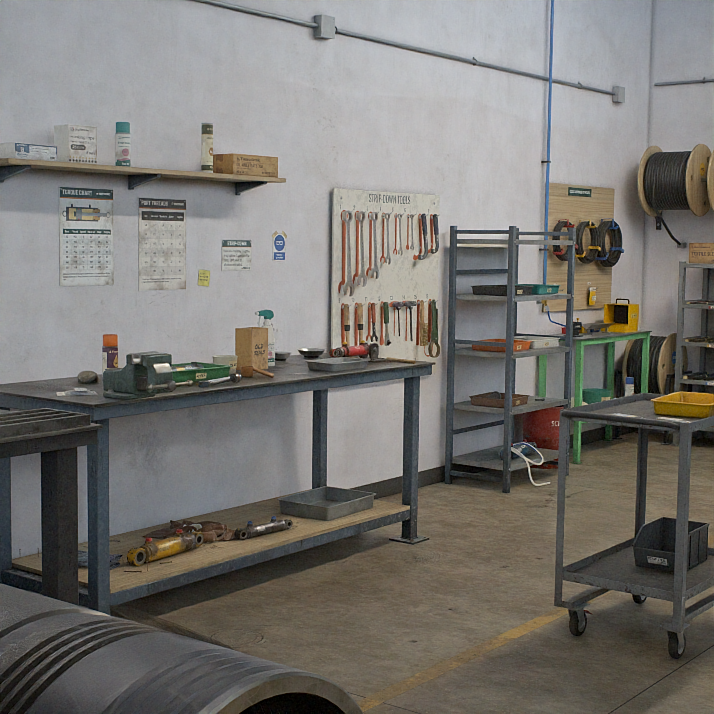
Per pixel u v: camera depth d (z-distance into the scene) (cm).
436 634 474.4
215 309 605.8
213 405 609.2
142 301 567.5
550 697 410.2
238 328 570.1
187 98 581.4
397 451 736.5
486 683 422.4
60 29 520.7
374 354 616.5
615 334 881.7
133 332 564.4
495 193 804.8
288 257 646.4
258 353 569.2
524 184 833.4
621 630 482.4
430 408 761.4
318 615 496.4
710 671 437.3
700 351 959.7
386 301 711.8
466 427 785.4
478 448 809.3
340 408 690.0
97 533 457.5
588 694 413.4
